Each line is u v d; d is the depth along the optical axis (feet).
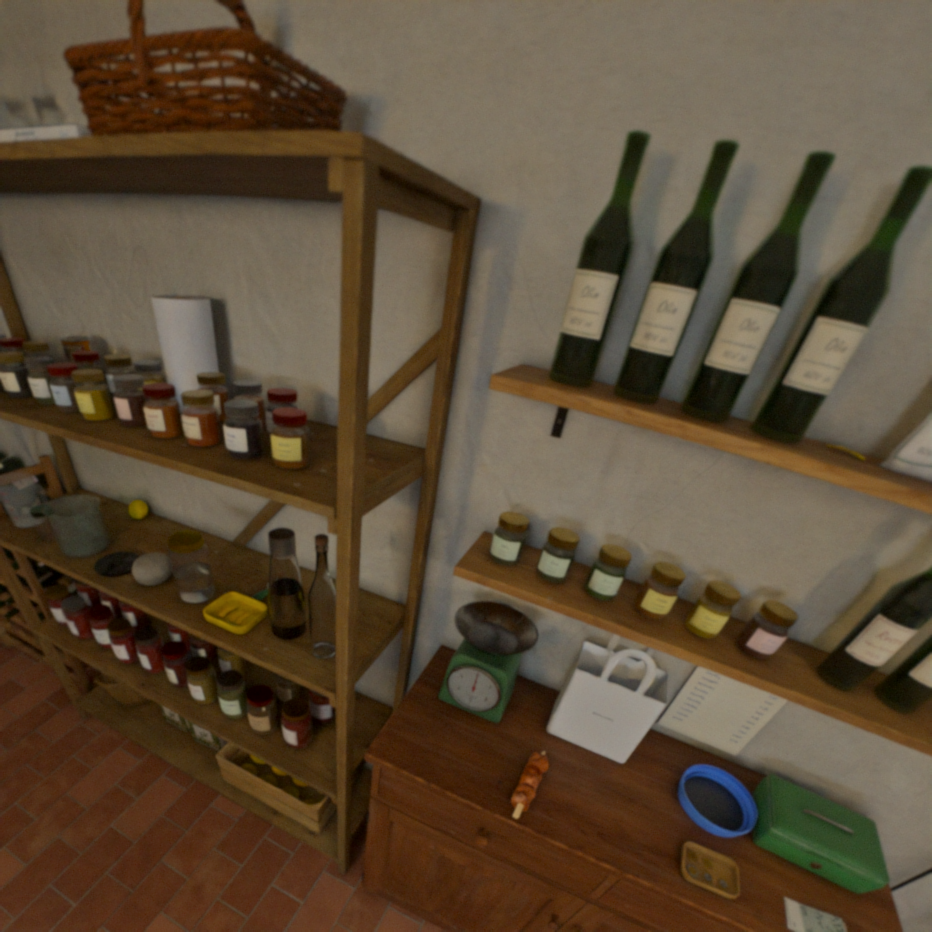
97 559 4.290
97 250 3.396
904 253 1.730
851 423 2.144
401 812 3.755
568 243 2.225
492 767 3.368
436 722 3.626
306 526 4.220
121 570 4.144
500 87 1.962
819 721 3.135
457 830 3.529
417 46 1.986
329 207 2.579
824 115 1.606
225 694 4.598
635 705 3.150
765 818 3.044
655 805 3.261
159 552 4.483
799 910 2.751
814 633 2.814
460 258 2.359
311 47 2.141
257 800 5.730
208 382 3.087
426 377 2.969
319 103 1.896
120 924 4.818
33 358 3.172
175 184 2.419
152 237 3.144
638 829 3.101
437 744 3.469
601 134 1.921
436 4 1.870
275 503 4.177
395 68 2.069
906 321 1.846
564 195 2.112
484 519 3.414
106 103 1.828
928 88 1.454
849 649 2.425
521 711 3.812
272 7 2.097
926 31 1.383
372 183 1.506
